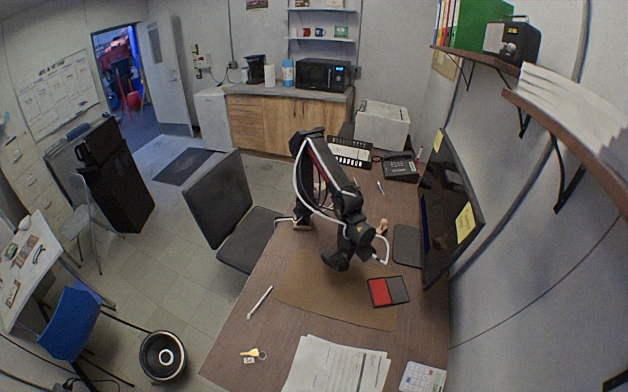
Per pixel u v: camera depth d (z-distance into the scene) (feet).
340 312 2.166
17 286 1.551
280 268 2.599
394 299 2.236
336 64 5.785
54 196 4.582
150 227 6.067
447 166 2.052
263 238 4.099
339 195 1.842
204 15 6.884
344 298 2.290
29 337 1.499
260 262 2.655
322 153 1.986
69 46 4.188
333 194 1.973
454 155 1.920
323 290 2.370
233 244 3.942
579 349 0.367
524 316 1.077
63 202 4.995
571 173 0.865
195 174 8.189
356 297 2.294
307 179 2.513
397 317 2.091
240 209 4.231
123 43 21.774
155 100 9.727
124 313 3.903
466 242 1.386
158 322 3.928
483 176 2.457
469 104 3.069
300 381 1.624
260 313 2.162
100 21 4.961
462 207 1.550
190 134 10.526
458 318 2.161
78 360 2.572
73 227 3.968
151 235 5.832
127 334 3.529
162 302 4.320
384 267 2.593
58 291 3.750
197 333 3.891
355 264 2.625
